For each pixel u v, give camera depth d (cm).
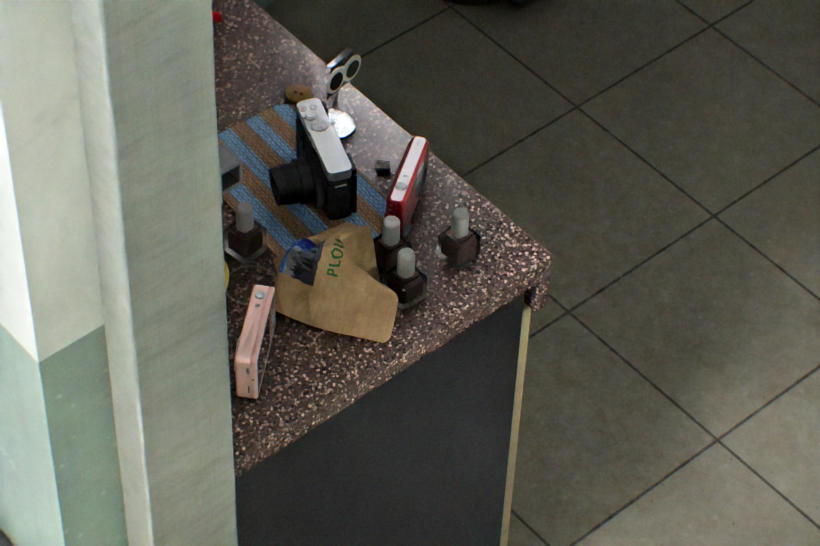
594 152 352.6
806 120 358.4
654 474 311.7
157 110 159.0
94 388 181.1
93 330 176.4
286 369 219.4
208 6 156.0
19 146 157.8
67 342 175.0
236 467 213.2
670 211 344.6
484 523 258.1
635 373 323.4
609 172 349.8
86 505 190.4
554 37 369.8
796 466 313.1
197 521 196.0
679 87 362.7
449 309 225.0
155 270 170.1
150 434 182.9
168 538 194.4
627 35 370.5
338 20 371.3
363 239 223.5
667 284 334.8
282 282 222.0
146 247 167.6
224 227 231.6
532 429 316.4
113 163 159.6
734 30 371.9
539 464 312.4
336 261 219.2
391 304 222.6
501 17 372.7
